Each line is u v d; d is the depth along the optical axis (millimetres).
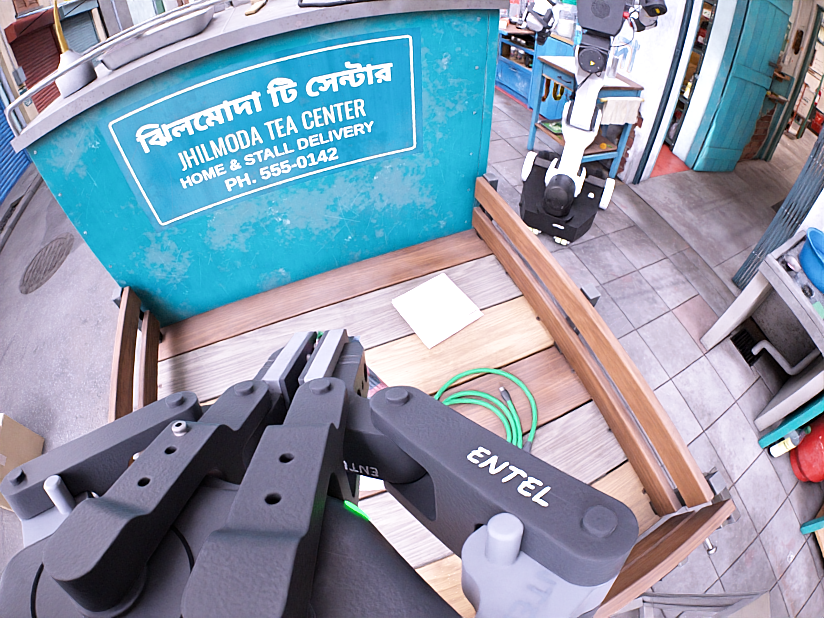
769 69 1623
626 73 1878
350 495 70
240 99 470
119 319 553
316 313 749
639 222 2060
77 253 2187
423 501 72
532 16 1299
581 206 1886
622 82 1776
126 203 504
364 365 118
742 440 1175
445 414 71
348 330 721
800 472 964
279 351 119
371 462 78
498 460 56
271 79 466
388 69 520
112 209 497
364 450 77
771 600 675
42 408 1390
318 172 623
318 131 563
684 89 2452
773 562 786
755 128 2381
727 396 1318
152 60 356
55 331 1724
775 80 1911
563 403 606
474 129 665
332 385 85
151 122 431
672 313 1630
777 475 1030
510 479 52
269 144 547
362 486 368
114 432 66
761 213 2174
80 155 403
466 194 789
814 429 933
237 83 449
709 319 1590
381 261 829
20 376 1510
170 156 486
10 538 889
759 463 1089
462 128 655
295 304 766
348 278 803
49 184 401
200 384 654
